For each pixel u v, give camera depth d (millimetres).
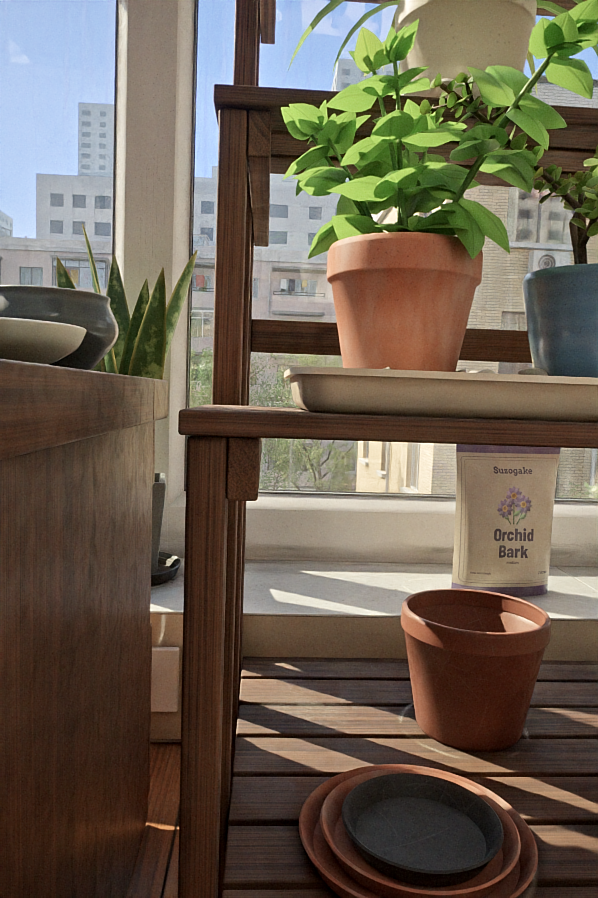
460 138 406
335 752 648
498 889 466
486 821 517
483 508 993
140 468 630
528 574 1004
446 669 647
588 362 427
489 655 627
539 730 705
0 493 296
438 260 395
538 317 444
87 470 441
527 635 633
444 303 406
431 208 457
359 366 425
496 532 993
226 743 555
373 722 710
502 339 844
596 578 1136
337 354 834
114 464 520
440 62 550
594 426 375
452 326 415
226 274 522
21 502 322
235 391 531
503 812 525
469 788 557
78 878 448
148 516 683
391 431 369
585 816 559
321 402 386
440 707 661
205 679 382
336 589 1018
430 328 407
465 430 372
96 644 480
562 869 495
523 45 560
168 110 1106
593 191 383
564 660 900
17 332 419
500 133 389
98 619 484
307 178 448
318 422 367
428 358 412
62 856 409
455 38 542
